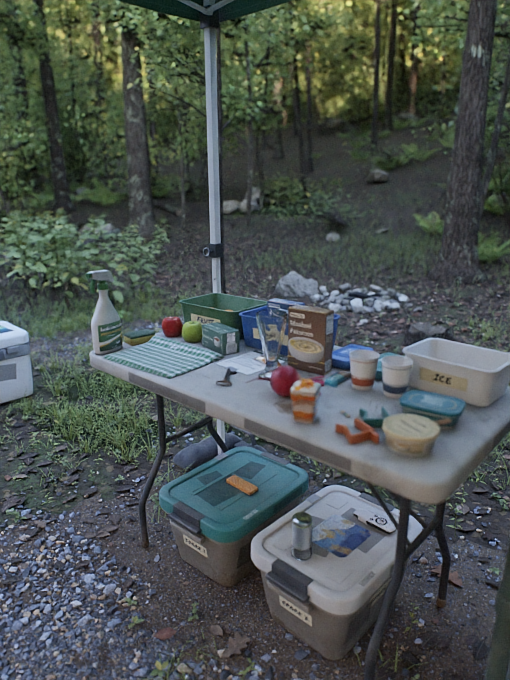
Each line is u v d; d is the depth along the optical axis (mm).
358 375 1359
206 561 1692
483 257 7185
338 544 1495
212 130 1998
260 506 1670
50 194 16929
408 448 1034
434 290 6261
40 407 3016
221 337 1645
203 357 1608
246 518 1609
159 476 2242
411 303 5566
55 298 6033
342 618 1333
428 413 1153
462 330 4606
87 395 3244
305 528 1405
